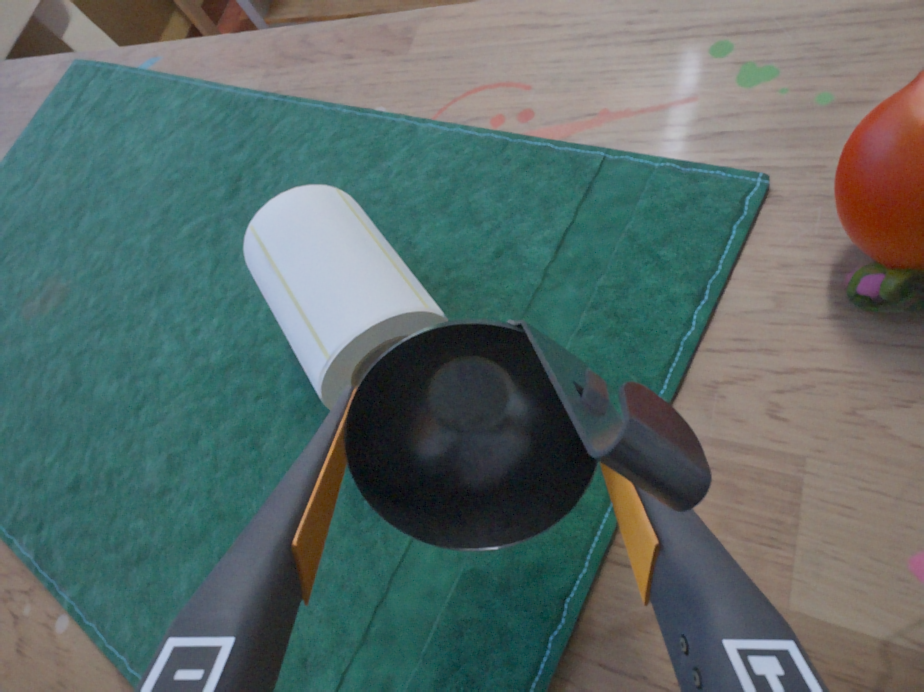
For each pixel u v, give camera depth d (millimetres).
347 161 384
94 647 322
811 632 207
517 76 360
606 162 307
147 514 337
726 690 94
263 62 473
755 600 107
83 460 373
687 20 326
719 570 113
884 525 210
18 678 334
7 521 379
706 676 99
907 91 197
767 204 270
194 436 346
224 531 312
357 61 427
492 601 247
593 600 237
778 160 276
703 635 103
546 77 351
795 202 266
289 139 416
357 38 437
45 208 507
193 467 337
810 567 214
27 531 368
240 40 498
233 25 2218
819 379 235
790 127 280
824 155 269
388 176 365
